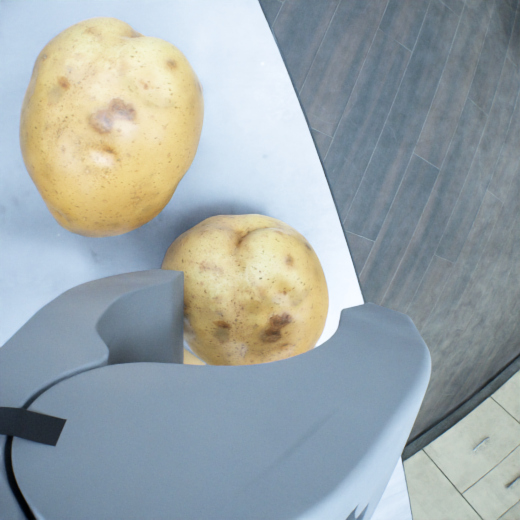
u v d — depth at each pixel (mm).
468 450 1704
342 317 104
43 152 110
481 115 1279
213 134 190
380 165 1216
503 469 1508
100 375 64
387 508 427
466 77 1195
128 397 60
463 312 1651
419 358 82
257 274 154
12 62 140
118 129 111
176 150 128
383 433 57
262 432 56
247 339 157
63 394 57
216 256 157
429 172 1291
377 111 1140
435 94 1181
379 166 1216
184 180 194
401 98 1148
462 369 1841
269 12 923
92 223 131
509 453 1565
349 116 1118
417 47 1094
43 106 104
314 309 166
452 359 1765
